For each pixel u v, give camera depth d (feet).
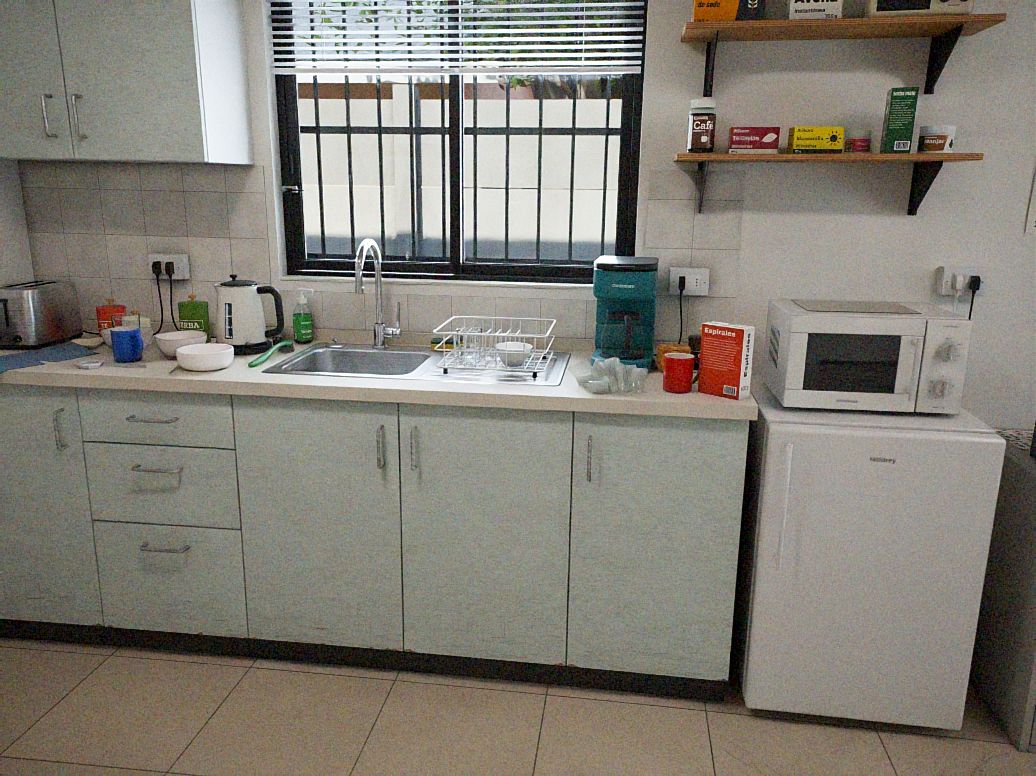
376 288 8.616
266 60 8.609
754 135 7.665
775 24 7.186
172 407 7.530
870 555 6.866
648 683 7.749
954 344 6.837
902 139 7.333
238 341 8.351
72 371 7.582
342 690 7.773
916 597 6.898
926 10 7.227
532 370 7.540
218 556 7.843
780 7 7.802
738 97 8.037
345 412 7.304
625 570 7.293
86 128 7.939
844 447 6.679
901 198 8.054
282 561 7.759
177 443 7.612
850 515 6.808
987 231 8.021
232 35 8.279
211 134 7.942
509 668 7.920
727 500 7.006
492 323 8.453
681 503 7.070
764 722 7.402
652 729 7.278
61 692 7.737
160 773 6.700
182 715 7.409
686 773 6.751
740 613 7.856
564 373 7.756
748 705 7.358
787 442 6.734
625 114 8.503
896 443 6.614
